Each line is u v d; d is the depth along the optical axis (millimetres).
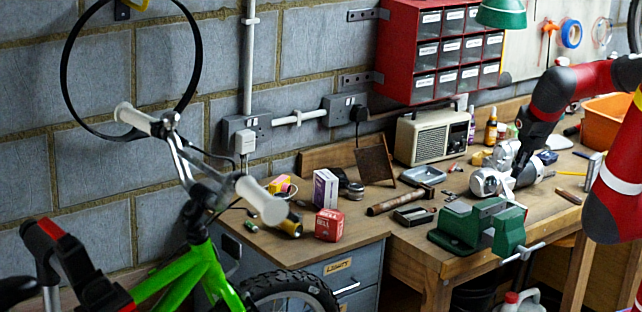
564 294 2756
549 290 3766
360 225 2219
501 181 2462
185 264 1410
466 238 2182
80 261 1322
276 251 2062
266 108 2373
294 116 2424
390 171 2496
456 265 2143
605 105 3034
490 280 3026
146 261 2281
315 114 2468
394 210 2333
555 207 2470
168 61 2108
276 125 2386
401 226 2295
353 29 2483
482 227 2152
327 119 2501
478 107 3000
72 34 1836
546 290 3765
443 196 2490
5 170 1908
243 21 2197
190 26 2114
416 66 2504
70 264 1311
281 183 2324
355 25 2482
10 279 1209
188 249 2365
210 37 2166
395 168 2657
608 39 3453
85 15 1841
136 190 2180
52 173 1997
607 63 1959
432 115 2695
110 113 2049
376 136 2675
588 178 2565
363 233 2179
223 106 2272
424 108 2816
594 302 3262
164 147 2192
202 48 2066
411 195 2421
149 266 2294
